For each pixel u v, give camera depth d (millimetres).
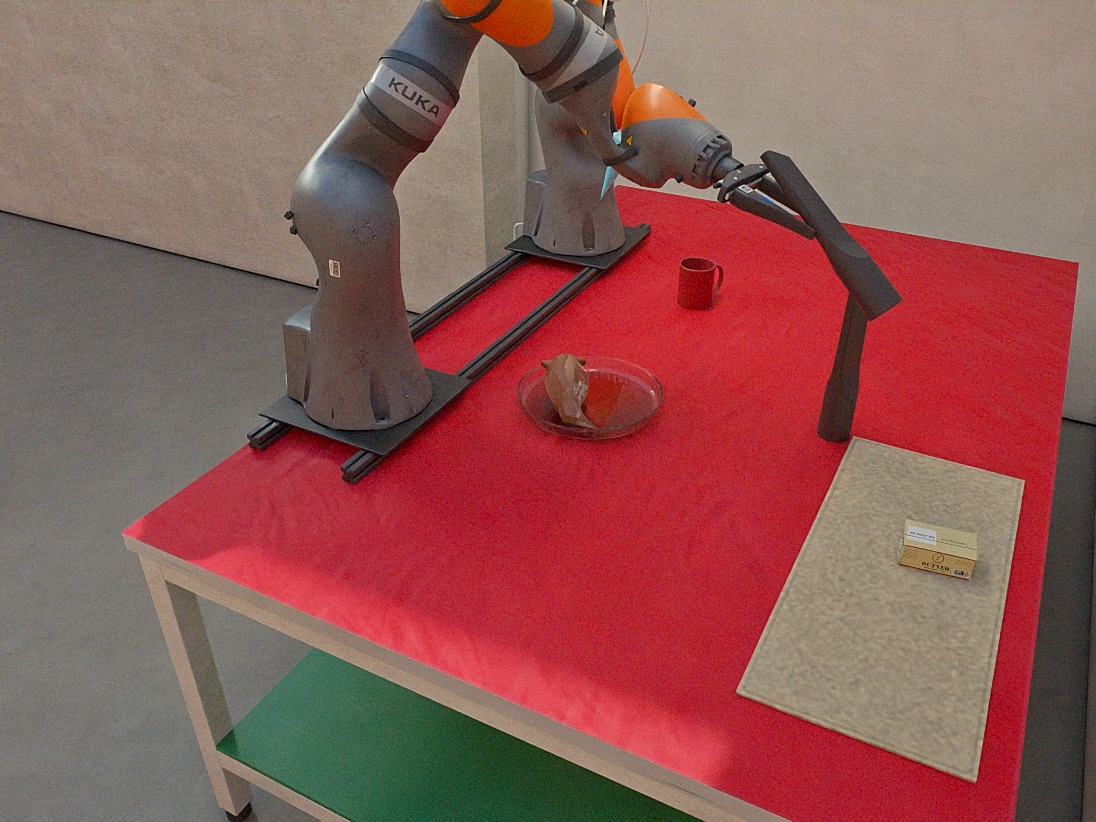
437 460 1627
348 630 1283
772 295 2198
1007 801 1056
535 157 3569
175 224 4206
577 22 1452
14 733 2036
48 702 2108
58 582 2444
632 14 3128
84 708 2094
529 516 1495
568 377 1705
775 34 2946
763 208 1480
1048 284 2251
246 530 1466
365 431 1639
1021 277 2286
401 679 1296
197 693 1638
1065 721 2061
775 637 1266
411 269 3674
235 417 3127
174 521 1485
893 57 2819
